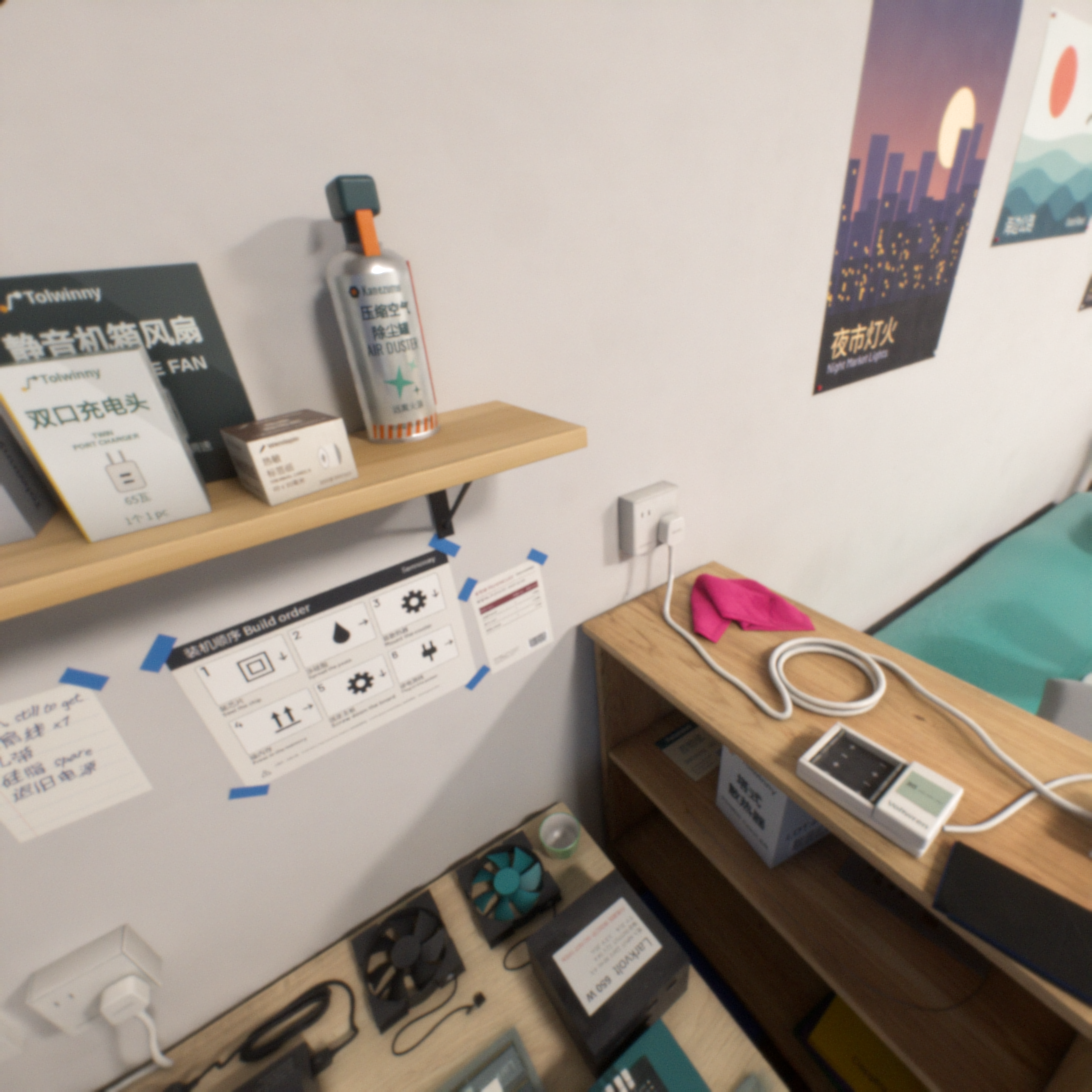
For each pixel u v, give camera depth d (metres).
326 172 0.423
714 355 0.737
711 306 0.700
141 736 0.511
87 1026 0.564
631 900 0.689
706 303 0.693
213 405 0.393
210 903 0.628
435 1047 0.641
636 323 0.645
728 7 0.555
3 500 0.329
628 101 0.535
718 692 0.631
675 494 0.754
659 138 0.569
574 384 0.630
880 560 1.325
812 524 1.066
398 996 0.678
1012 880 0.413
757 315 0.753
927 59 0.743
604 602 0.808
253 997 0.724
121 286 0.343
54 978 0.534
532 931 0.745
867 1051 0.696
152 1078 0.638
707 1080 0.594
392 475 0.389
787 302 0.777
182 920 0.616
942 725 0.558
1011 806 0.469
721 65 0.576
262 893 0.664
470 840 0.853
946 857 0.441
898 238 0.863
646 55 0.527
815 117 0.674
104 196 0.362
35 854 0.500
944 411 1.203
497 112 0.474
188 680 0.515
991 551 1.619
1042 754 0.517
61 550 0.322
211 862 0.607
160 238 0.385
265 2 0.369
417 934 0.738
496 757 0.809
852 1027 0.718
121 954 0.553
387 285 0.406
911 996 0.581
